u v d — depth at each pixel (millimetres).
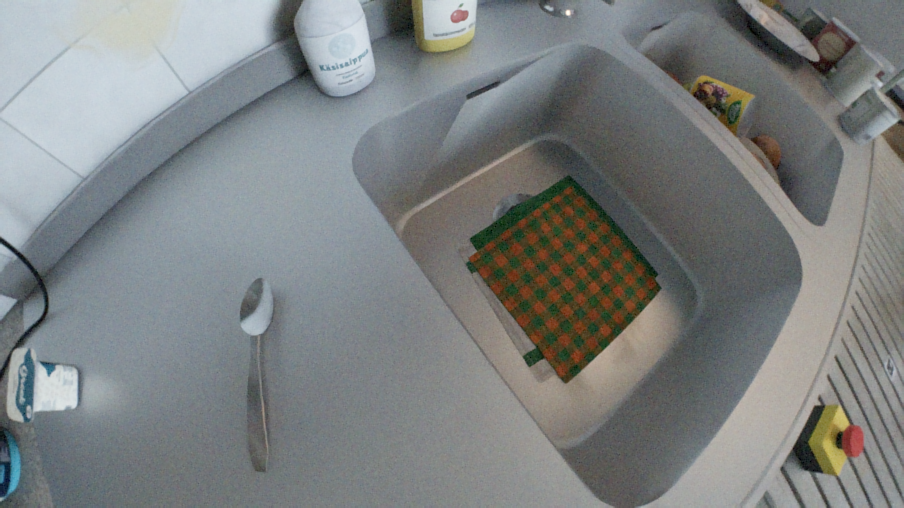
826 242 227
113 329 197
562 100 397
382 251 221
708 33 407
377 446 177
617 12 354
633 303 365
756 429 170
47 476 140
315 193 239
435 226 406
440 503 165
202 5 178
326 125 264
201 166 253
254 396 180
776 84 353
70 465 149
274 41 252
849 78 300
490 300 371
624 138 368
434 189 408
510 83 321
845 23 345
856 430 185
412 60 296
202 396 183
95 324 197
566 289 372
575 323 358
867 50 262
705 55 440
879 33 289
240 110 278
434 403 187
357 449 176
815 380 177
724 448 167
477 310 369
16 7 76
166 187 246
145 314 203
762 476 155
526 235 388
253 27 226
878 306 313
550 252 389
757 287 275
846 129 307
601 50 313
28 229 177
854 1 299
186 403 180
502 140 410
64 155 172
